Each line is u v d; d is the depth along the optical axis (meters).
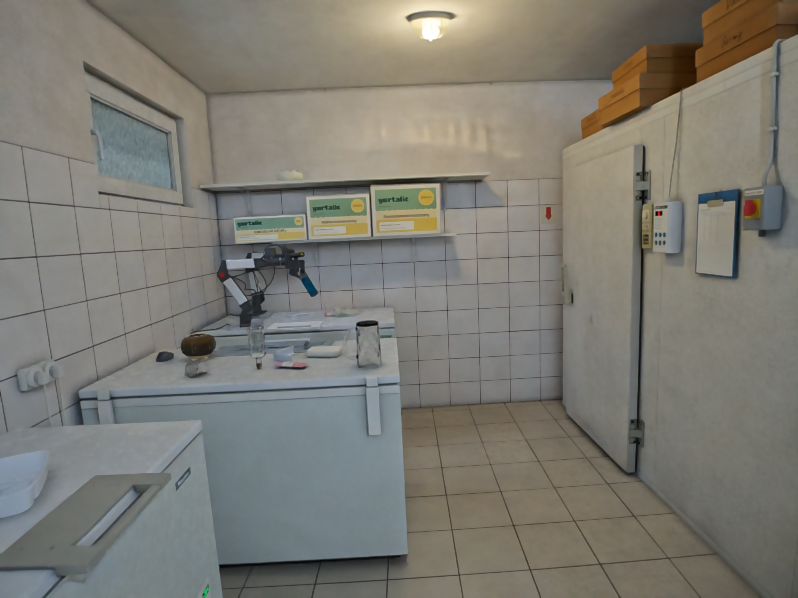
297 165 3.480
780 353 1.557
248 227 3.230
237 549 1.906
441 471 2.728
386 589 1.824
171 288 2.701
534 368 3.747
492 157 3.519
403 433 3.283
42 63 1.721
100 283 2.027
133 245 2.311
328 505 1.892
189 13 2.179
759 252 1.628
